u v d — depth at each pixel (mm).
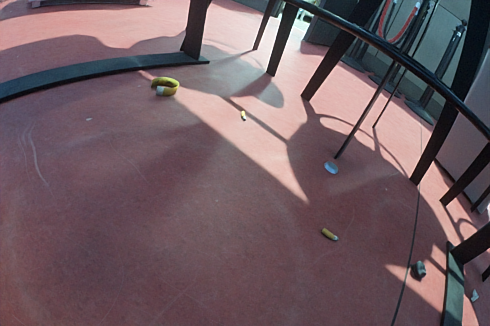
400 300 330
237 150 470
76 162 313
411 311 317
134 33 782
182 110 505
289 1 514
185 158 404
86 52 565
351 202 479
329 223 411
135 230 280
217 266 287
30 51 481
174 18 1130
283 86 835
